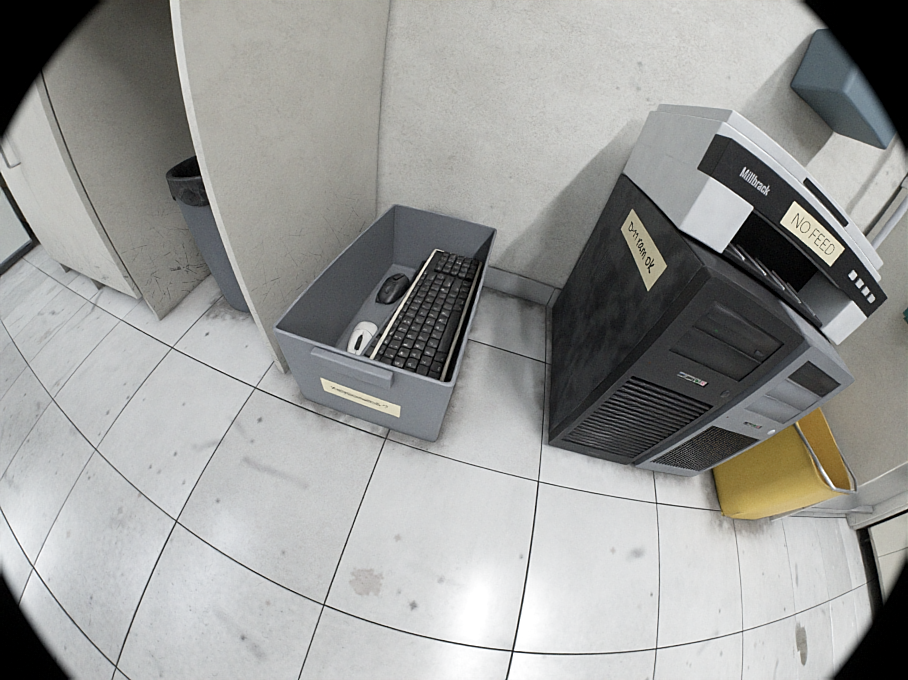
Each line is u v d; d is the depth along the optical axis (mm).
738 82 266
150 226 439
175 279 566
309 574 334
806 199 176
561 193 587
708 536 440
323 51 281
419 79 458
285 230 406
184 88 149
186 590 258
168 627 211
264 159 298
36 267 553
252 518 363
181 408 439
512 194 621
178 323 560
